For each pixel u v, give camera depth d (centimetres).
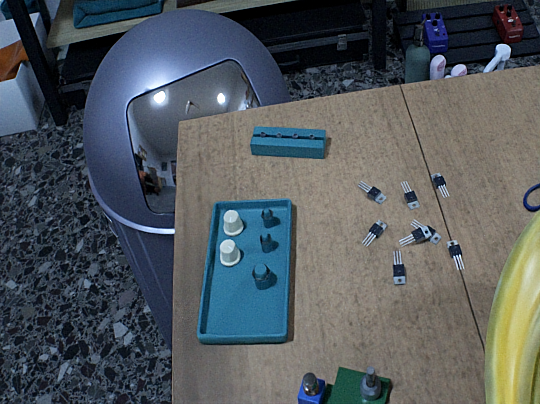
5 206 167.1
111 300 143.9
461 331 46.0
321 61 194.4
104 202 88.2
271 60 90.9
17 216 164.1
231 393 44.2
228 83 81.1
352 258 51.3
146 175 79.5
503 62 150.4
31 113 184.4
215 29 84.8
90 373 131.2
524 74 65.2
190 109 78.5
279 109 64.2
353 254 51.6
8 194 170.1
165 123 78.0
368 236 52.7
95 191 90.1
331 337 46.7
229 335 46.1
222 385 44.7
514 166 56.6
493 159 57.4
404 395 43.1
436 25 190.1
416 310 47.6
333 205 55.2
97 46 192.7
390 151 59.1
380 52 188.1
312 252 52.1
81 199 166.5
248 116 63.9
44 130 187.6
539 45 191.9
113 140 79.9
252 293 49.5
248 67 84.2
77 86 185.8
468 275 49.3
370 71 192.6
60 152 180.0
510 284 33.2
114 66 82.2
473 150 58.3
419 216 53.7
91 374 131.0
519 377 34.1
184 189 57.9
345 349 45.9
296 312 48.4
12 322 141.0
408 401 42.8
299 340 46.7
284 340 46.3
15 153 181.7
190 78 79.2
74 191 168.7
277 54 190.1
